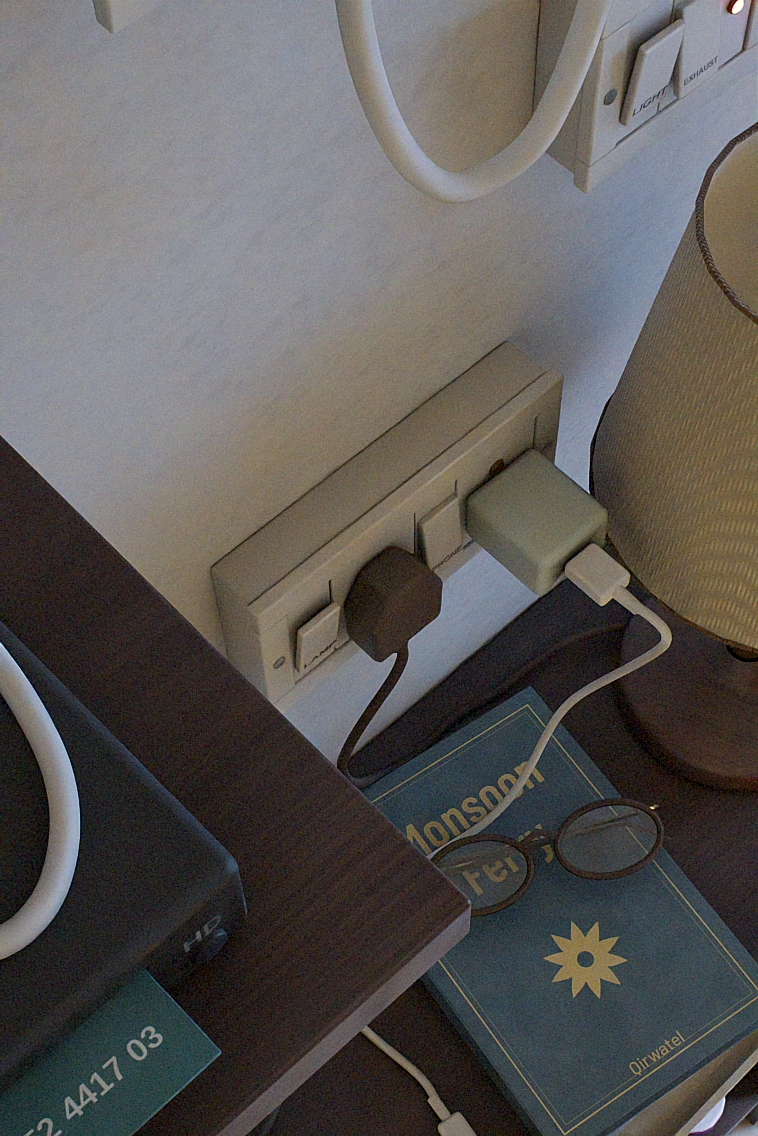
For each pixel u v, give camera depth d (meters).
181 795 0.437
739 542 0.726
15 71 0.473
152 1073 0.378
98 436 0.605
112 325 0.572
